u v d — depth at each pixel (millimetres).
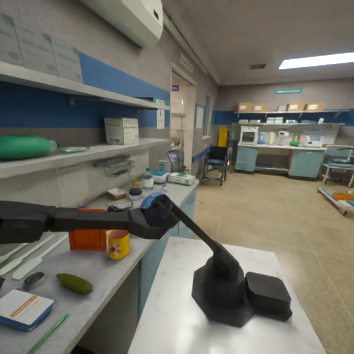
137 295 979
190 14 2295
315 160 4957
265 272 737
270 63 3994
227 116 5840
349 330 1556
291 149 5477
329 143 5274
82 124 1194
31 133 946
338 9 2232
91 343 1190
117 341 1111
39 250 863
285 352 509
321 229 2870
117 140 1292
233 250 837
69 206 1180
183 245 846
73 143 1151
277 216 3145
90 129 1254
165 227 421
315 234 2730
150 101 1469
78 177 1205
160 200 468
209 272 607
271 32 2692
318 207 3600
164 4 1980
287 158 5655
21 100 899
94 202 1312
